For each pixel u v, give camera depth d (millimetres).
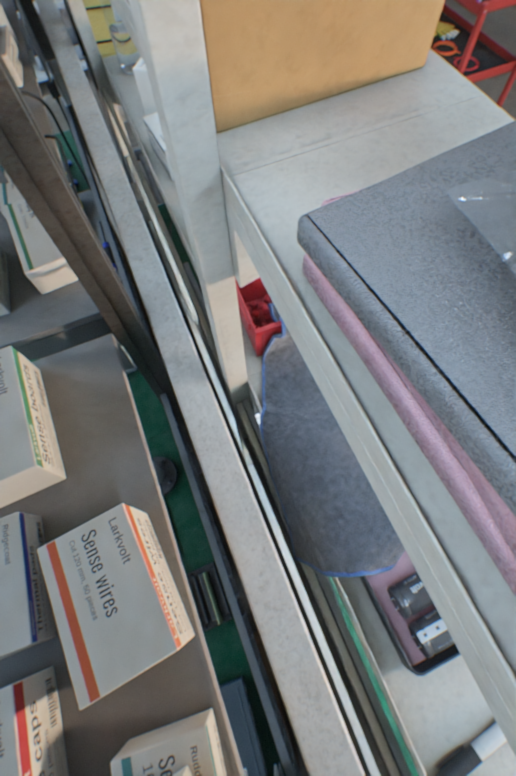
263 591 444
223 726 382
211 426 530
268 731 766
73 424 525
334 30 286
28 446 440
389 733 451
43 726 363
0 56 308
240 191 290
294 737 1395
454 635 181
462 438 154
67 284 627
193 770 332
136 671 334
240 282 360
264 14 261
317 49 293
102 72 1016
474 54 2254
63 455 507
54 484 492
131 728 385
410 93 329
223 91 293
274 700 750
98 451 507
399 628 450
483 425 145
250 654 611
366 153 300
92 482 490
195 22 198
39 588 420
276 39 277
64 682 404
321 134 313
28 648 418
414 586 439
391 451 202
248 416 629
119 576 366
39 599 413
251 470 1005
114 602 357
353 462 495
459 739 411
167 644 341
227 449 516
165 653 338
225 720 385
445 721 418
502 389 150
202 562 899
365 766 1352
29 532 438
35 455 438
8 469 430
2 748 325
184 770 324
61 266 595
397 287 173
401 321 165
